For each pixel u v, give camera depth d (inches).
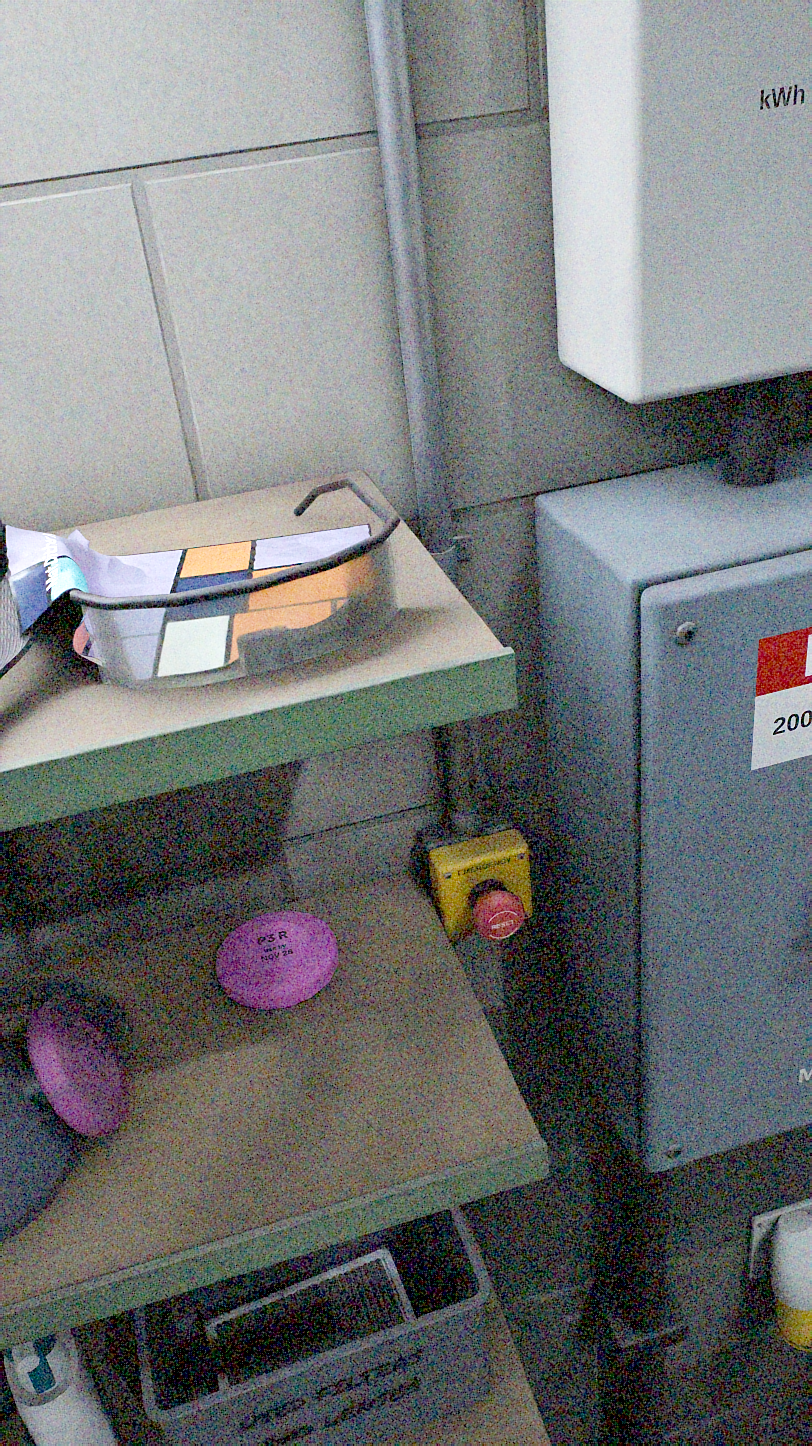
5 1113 25.38
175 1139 27.10
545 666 31.98
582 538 27.12
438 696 19.06
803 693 26.66
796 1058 33.41
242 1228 24.88
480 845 33.00
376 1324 37.82
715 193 22.83
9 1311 23.66
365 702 18.74
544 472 29.56
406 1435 35.89
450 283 26.60
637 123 21.81
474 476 29.10
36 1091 25.94
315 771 32.16
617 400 29.13
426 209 25.66
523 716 33.14
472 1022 29.18
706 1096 33.15
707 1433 57.65
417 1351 33.63
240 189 24.47
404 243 25.07
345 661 19.72
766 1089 33.75
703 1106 33.34
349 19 23.47
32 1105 25.92
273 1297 38.86
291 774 31.99
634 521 27.45
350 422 27.57
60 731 18.76
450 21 23.97
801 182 23.18
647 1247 43.47
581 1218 45.87
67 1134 26.64
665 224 22.86
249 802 32.08
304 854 33.46
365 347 26.79
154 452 26.68
